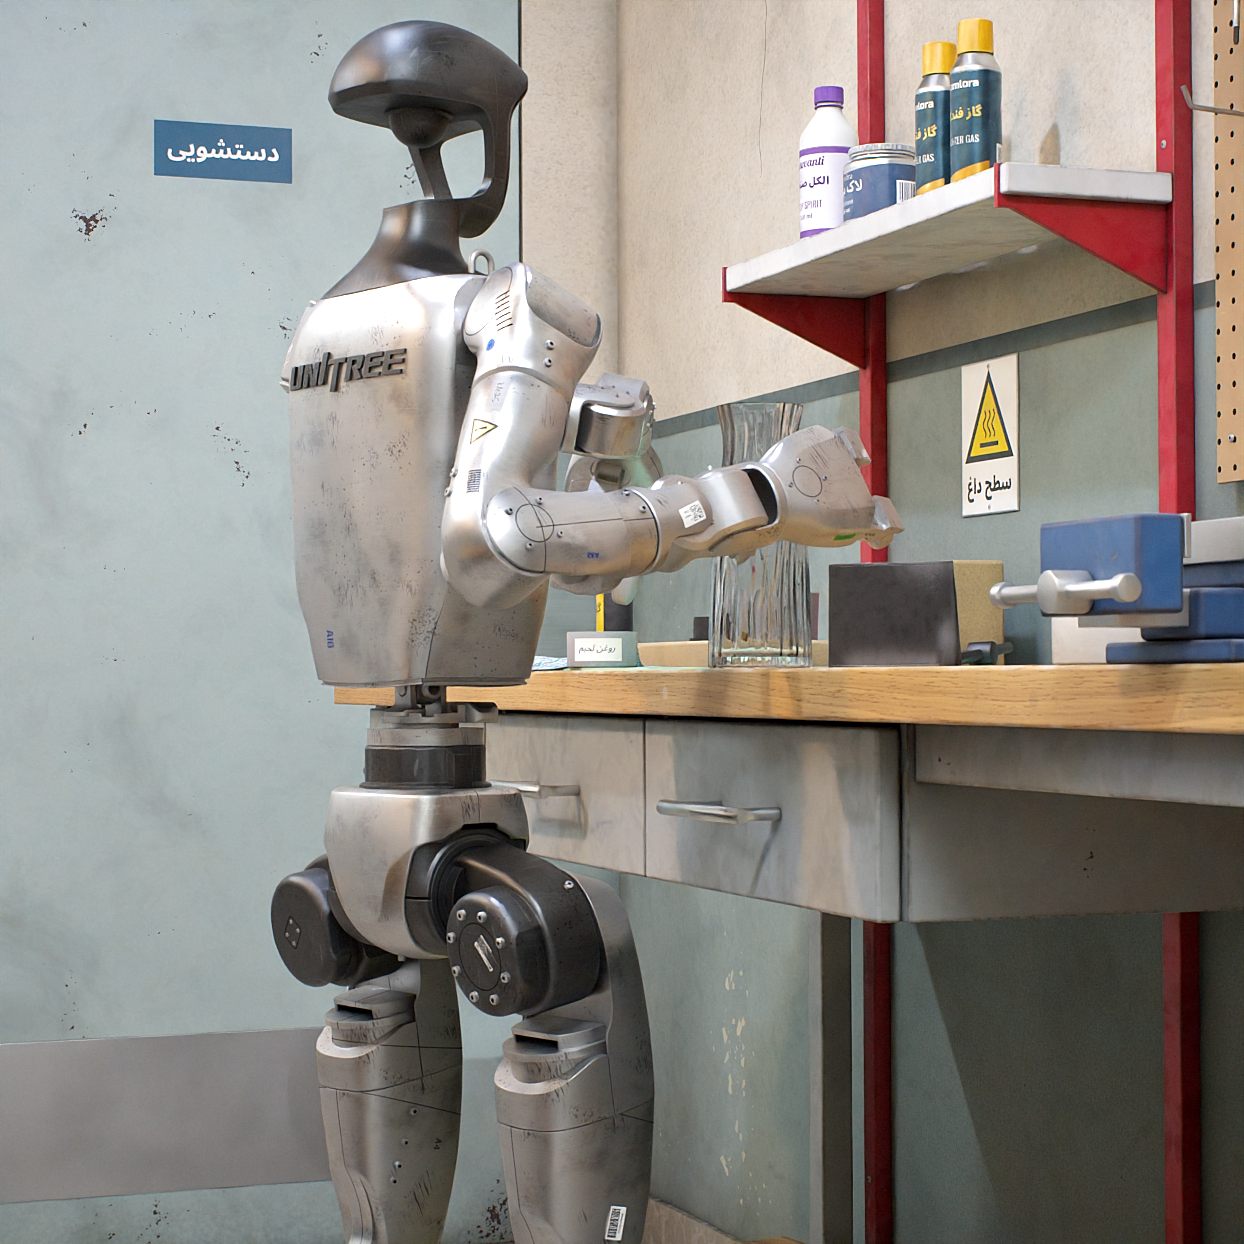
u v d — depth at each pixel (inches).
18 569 147.07
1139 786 58.67
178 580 150.11
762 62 138.94
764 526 72.69
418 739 75.18
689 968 148.36
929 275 118.17
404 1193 79.92
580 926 72.23
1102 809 70.88
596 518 68.67
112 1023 148.38
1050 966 110.49
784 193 136.24
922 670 64.66
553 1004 72.33
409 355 73.08
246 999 151.00
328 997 152.63
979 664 96.24
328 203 153.50
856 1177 128.02
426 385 72.81
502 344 70.38
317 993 152.42
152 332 149.86
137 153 149.76
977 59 106.68
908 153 115.49
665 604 151.91
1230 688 52.15
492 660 74.93
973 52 106.90
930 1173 120.70
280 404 152.31
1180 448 100.03
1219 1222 98.67
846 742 70.65
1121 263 99.87
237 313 151.55
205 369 150.86
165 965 149.46
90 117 148.89
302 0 153.19
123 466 149.17
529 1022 74.61
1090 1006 107.44
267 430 152.02
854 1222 128.22
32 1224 146.68
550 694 90.97
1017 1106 113.11
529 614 75.07
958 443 118.25
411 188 155.22
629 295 157.51
